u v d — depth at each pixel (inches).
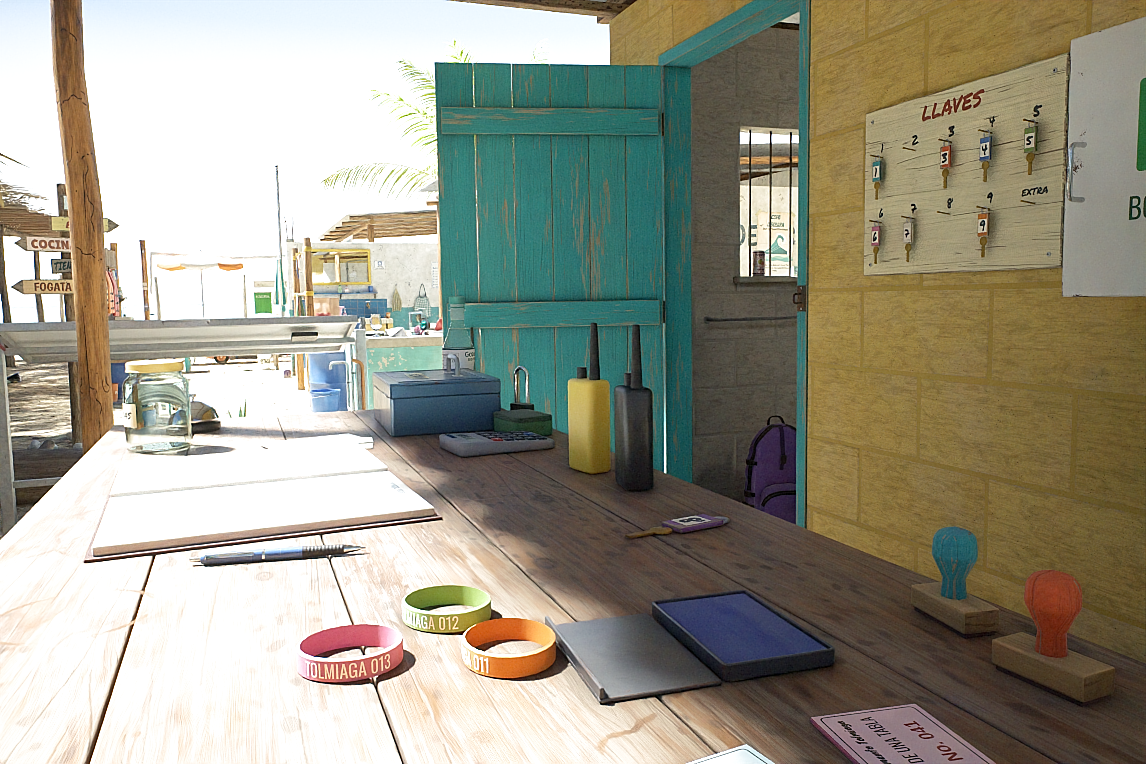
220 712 18.29
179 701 18.83
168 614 24.10
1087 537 72.28
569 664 20.36
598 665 20.01
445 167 133.42
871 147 92.89
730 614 22.34
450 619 22.31
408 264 537.15
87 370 127.03
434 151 587.74
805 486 107.97
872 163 92.86
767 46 161.61
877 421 95.42
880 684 19.07
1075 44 64.08
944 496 86.81
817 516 106.17
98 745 17.04
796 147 290.65
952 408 85.30
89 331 126.64
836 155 99.68
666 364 141.66
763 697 18.54
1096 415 71.05
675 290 141.19
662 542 30.27
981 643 21.20
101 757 16.57
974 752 16.02
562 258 136.78
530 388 137.96
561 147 135.26
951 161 82.74
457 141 133.30
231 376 523.94
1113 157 61.74
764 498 153.24
